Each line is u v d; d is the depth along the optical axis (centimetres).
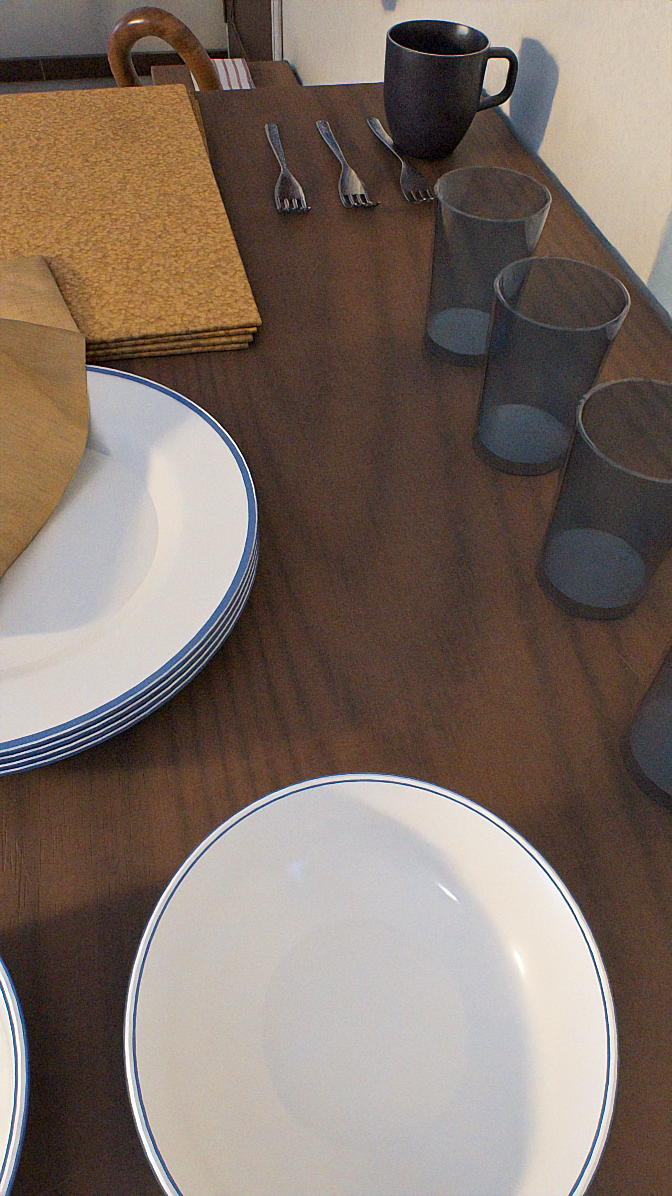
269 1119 25.7
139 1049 23.3
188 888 26.5
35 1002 28.4
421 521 43.5
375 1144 25.6
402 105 66.1
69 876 31.1
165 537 38.8
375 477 45.5
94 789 33.4
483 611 39.8
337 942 29.3
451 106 65.5
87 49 273.8
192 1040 26.2
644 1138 26.5
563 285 58.7
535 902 27.3
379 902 30.0
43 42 269.5
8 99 71.8
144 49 277.3
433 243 61.8
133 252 56.5
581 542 42.9
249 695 36.4
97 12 266.2
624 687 37.4
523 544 42.7
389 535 42.8
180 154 66.2
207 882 27.3
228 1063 26.4
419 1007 28.1
